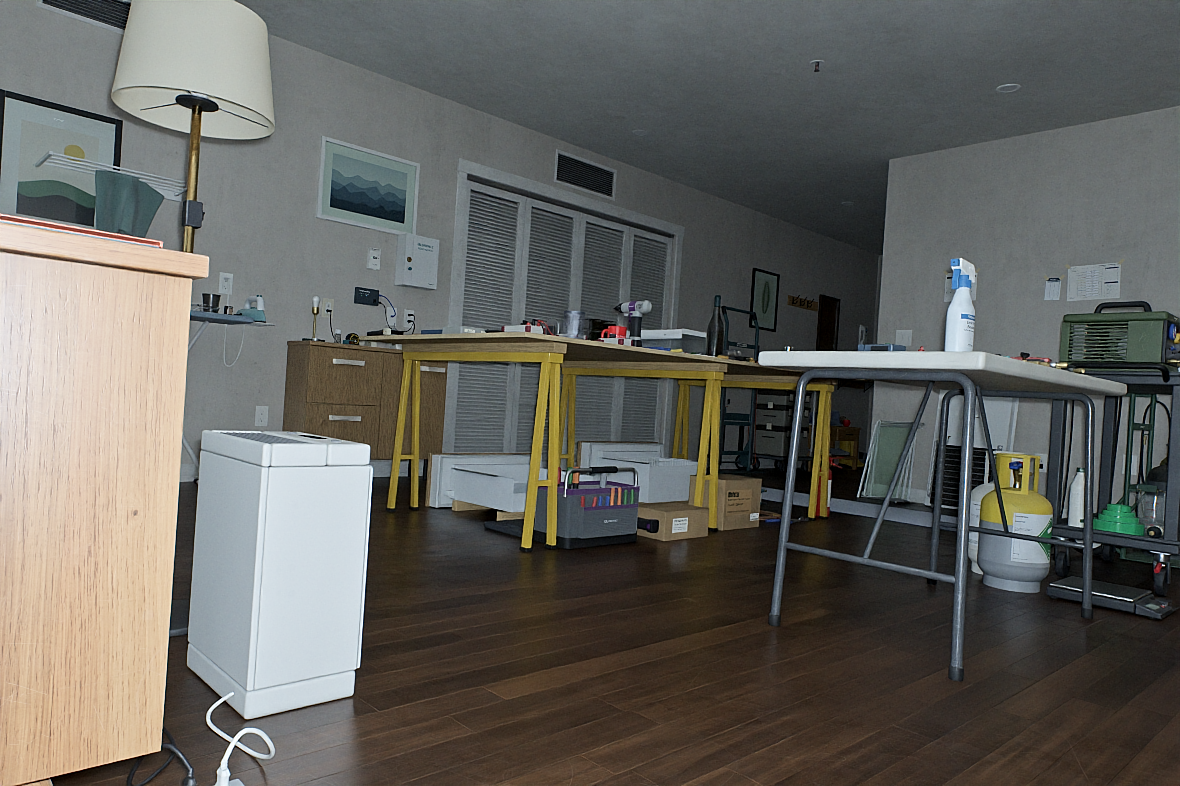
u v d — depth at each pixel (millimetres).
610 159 6286
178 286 785
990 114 4914
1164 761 1429
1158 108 4674
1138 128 4758
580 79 4775
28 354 705
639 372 3965
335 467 1426
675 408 6967
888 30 3932
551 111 5342
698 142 5775
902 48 4113
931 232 5630
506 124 5577
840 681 1733
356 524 1459
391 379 4703
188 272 780
